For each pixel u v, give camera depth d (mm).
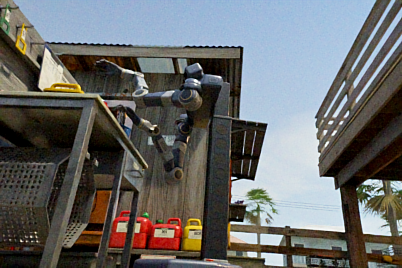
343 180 5838
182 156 2030
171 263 1366
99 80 4143
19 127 1711
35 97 1415
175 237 3042
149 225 3161
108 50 3940
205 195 1774
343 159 5507
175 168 1963
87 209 1629
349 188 5975
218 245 1585
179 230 3077
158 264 1394
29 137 1825
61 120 1605
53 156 1388
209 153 1813
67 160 1577
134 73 2070
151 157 3660
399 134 3994
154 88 4049
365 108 4318
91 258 1666
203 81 1735
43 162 1337
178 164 1997
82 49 3965
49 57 2083
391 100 4070
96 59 4208
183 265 1370
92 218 6195
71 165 1269
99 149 1934
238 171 5912
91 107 1375
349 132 4855
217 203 1667
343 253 5811
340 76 5362
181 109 3900
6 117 1612
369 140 4771
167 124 3827
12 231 1295
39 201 1253
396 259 5712
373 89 4138
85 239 5502
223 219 1639
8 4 1736
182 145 2044
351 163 5474
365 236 5910
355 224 5713
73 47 3984
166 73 4136
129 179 1876
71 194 1227
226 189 1705
